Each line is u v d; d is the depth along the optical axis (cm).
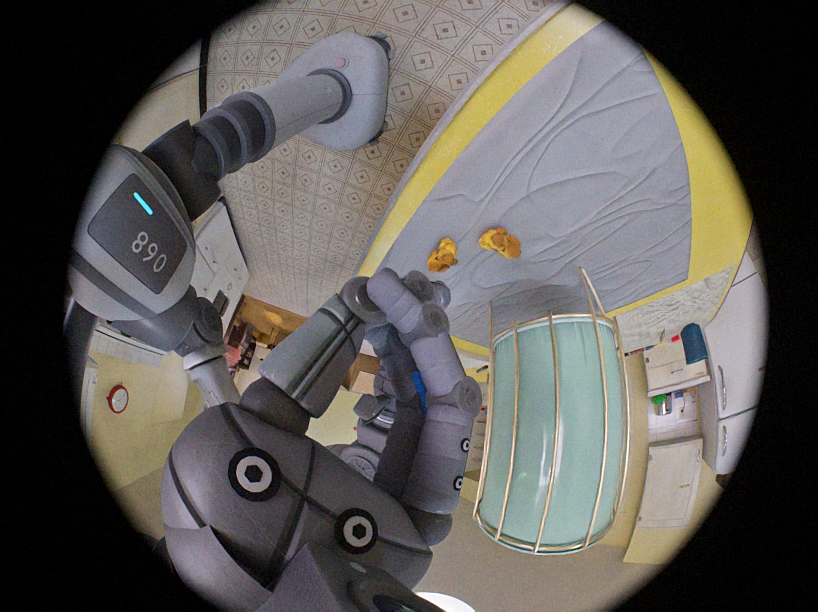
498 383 25.1
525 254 21.4
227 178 71.2
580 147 8.8
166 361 97.5
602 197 11.6
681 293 15.8
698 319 18.1
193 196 13.1
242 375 520.3
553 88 5.7
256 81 27.4
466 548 117.2
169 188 7.2
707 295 11.8
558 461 13.5
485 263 24.5
